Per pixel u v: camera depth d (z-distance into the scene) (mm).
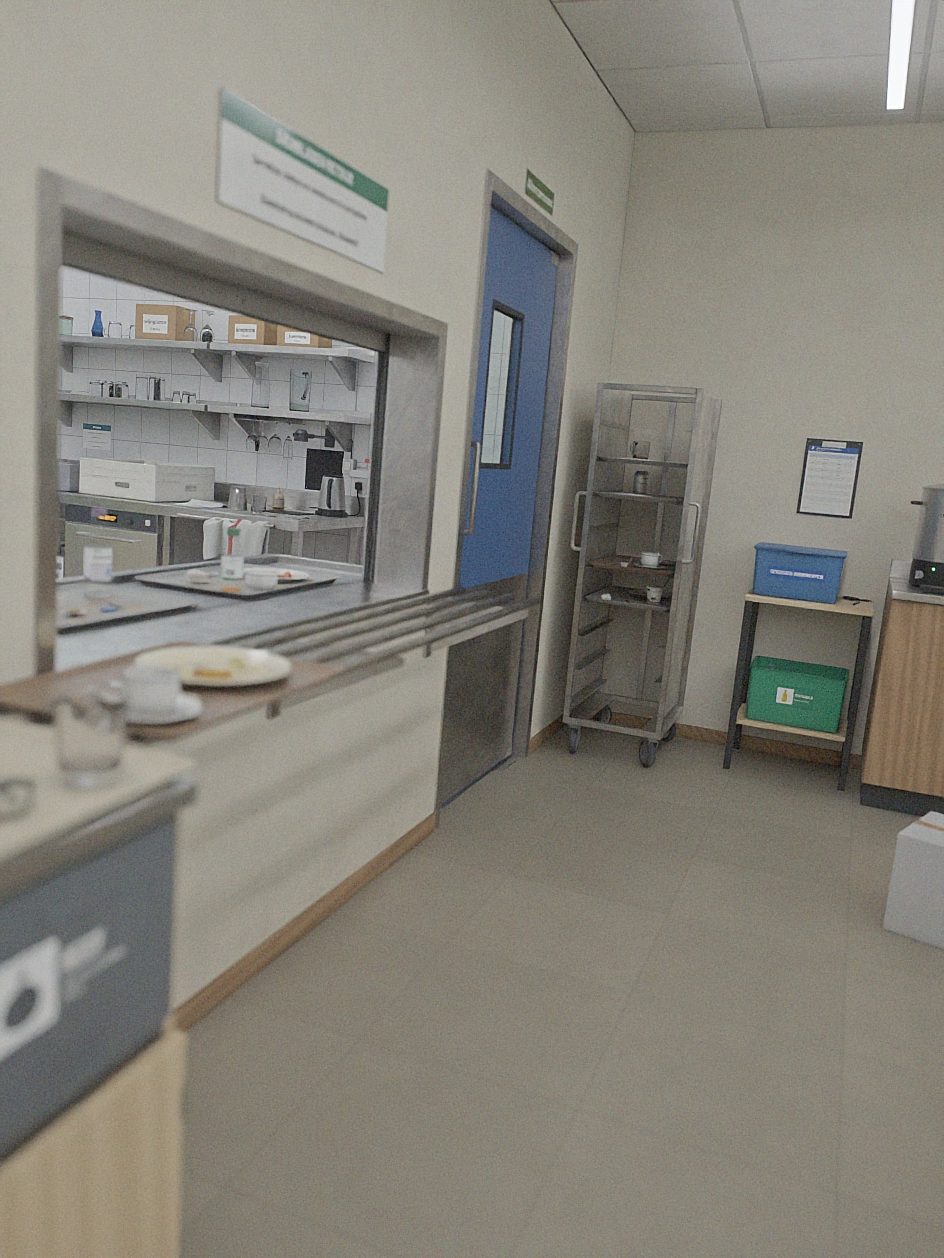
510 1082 2092
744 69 3760
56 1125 1020
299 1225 1665
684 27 3445
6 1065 930
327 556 5479
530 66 3271
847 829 3792
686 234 4568
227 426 5603
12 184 1450
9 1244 961
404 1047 2182
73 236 1790
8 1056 931
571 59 3635
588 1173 1844
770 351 4503
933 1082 2219
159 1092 1159
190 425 5693
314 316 2577
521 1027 2296
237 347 5168
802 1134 2006
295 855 2539
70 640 1949
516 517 3962
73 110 1534
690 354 4632
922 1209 1825
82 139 1559
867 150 4253
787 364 4484
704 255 4551
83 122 1556
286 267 2117
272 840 2420
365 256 2424
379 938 2653
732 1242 1708
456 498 3205
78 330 5891
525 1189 1791
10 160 1440
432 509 3021
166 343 5324
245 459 5589
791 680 4318
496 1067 2139
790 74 3770
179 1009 2137
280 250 2100
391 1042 2196
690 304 4602
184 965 2145
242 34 1884
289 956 2522
